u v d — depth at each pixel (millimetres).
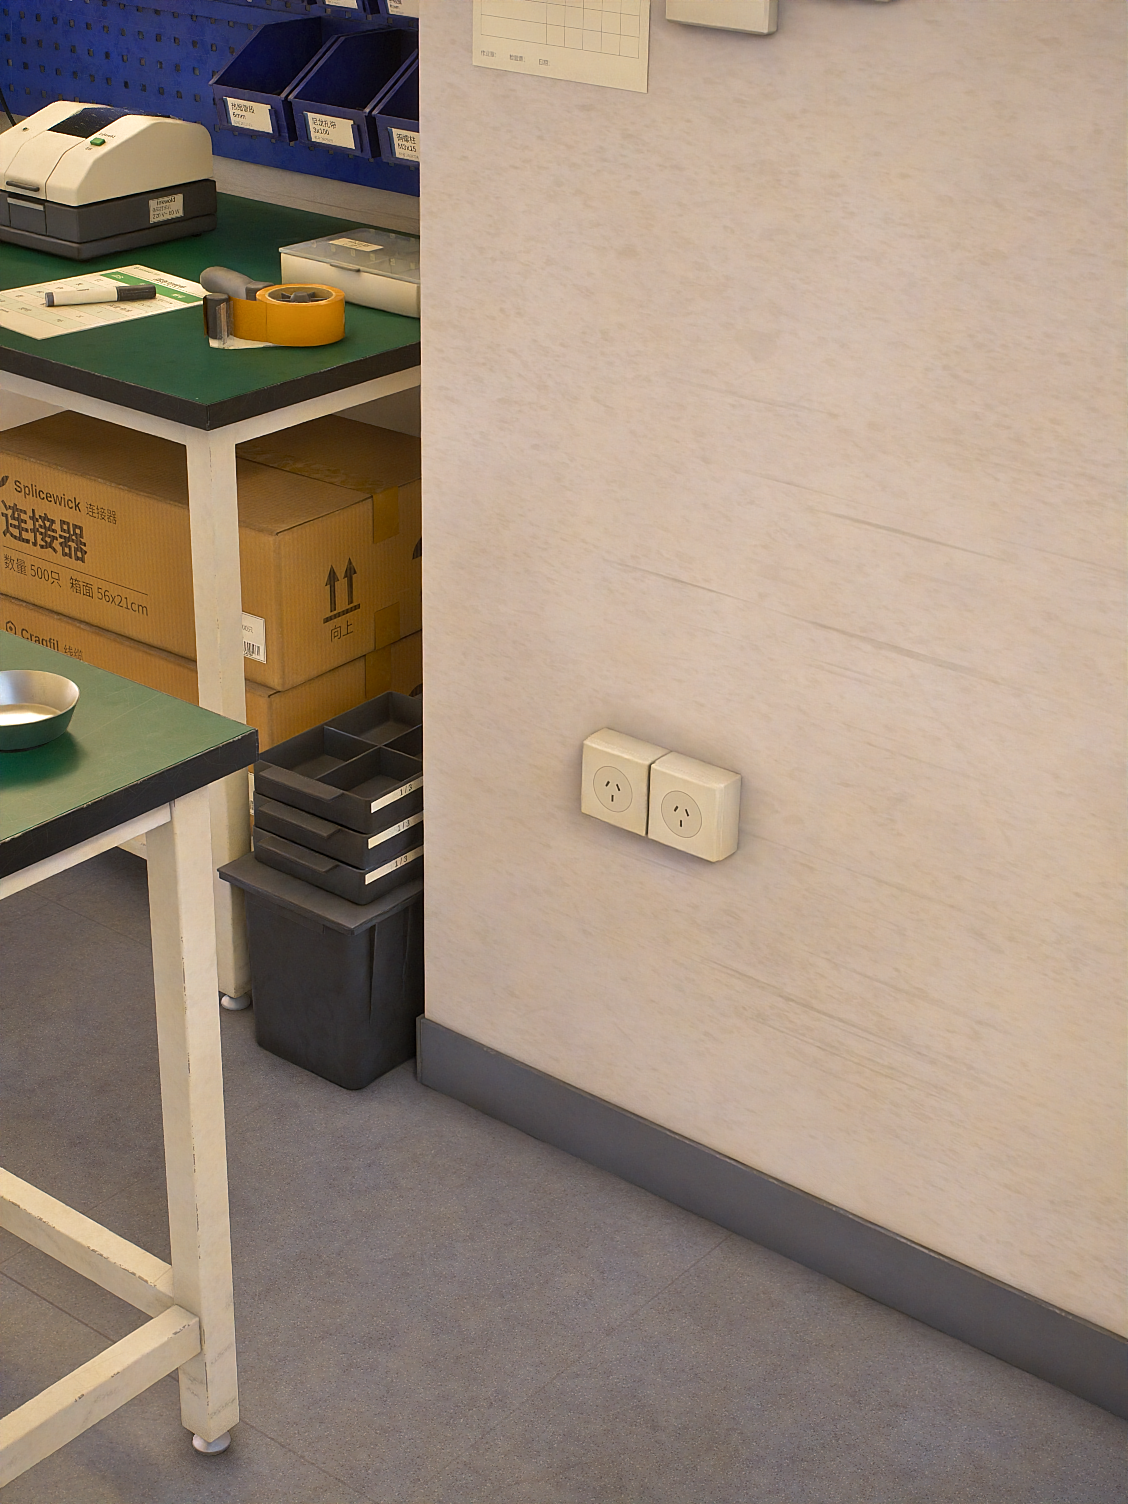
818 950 2415
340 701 3127
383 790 2805
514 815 2625
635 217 2259
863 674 2267
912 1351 2442
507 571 2512
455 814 2684
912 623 2213
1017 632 2145
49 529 3187
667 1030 2586
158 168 3204
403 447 3228
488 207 2367
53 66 3668
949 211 2050
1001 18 1962
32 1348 2416
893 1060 2400
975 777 2225
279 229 3360
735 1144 2578
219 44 3434
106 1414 2135
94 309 2951
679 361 2282
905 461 2160
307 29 3265
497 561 2516
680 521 2345
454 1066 2815
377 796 2700
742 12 2090
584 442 2388
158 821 1971
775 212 2160
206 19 3434
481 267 2398
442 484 2530
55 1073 2868
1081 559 2080
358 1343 2434
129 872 3326
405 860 2781
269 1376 2386
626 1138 2671
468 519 2523
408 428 3513
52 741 1953
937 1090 2377
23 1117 2783
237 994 2988
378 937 2779
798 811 2372
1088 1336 2349
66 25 3620
